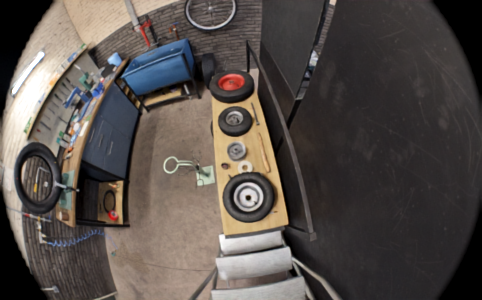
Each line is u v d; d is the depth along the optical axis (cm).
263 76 75.0
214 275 71.5
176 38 145.0
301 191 49.3
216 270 74.2
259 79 134.5
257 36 166.8
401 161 16.3
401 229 13.9
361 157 29.4
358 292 19.9
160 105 201.5
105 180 139.6
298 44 46.4
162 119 189.1
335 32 24.3
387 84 16.2
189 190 148.0
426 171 9.7
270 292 51.3
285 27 50.5
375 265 18.3
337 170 41.4
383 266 15.4
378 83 18.6
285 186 107.2
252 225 77.9
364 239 25.9
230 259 80.0
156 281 101.2
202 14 120.7
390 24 7.7
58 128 62.8
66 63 46.1
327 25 137.6
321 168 52.2
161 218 134.8
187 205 141.4
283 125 60.7
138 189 148.0
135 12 80.2
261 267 76.9
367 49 17.4
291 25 44.8
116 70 121.8
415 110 11.0
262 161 93.6
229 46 178.8
